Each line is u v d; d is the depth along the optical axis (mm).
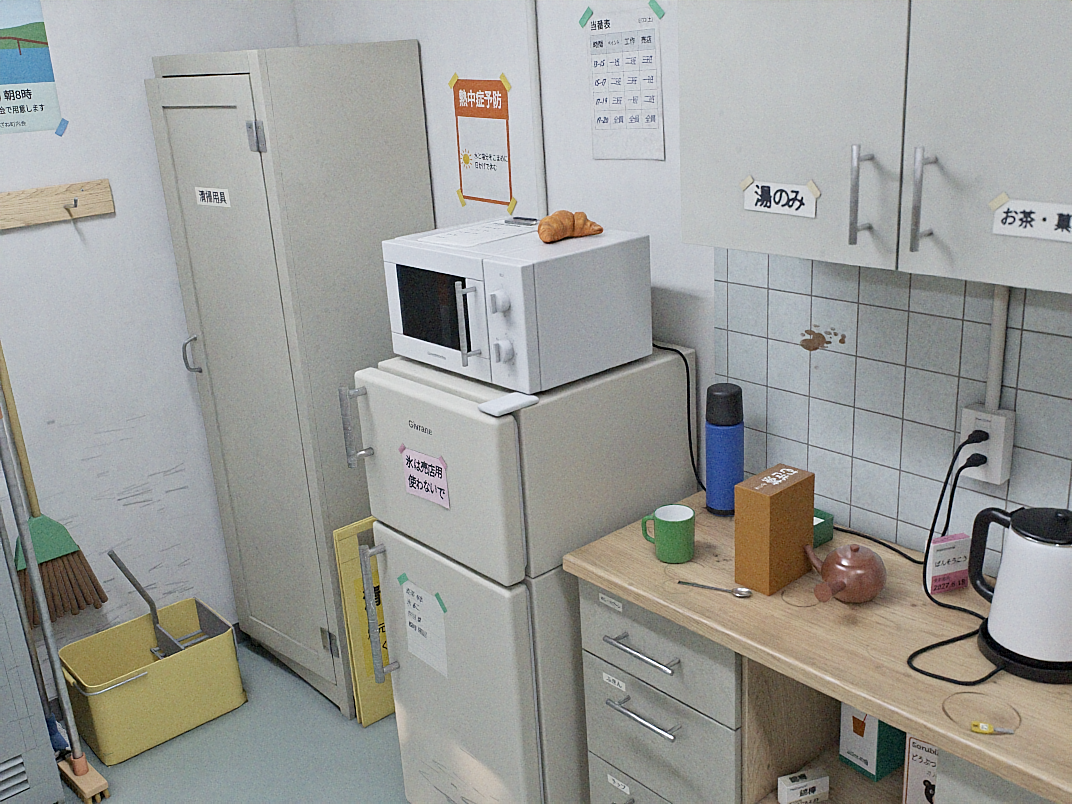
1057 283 1337
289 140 2535
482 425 1957
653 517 1999
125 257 2958
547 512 2065
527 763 2180
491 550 2044
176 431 3164
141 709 2914
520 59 2455
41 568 2919
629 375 2136
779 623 1778
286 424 2820
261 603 3226
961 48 1351
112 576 3128
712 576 1943
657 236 2277
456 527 2118
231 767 2862
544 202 2502
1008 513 1649
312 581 2960
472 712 2264
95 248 2900
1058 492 1748
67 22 2737
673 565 1991
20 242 2773
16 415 2788
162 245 3019
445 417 2044
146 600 3099
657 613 1886
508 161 2579
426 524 2204
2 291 2769
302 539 2933
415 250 2149
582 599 2084
